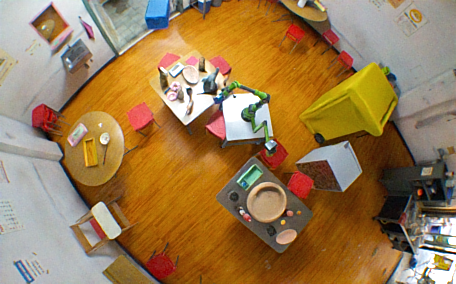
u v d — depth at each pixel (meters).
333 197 2.766
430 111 2.164
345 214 2.738
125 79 2.706
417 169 2.075
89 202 2.285
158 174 2.516
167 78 1.918
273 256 2.479
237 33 3.117
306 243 2.571
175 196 2.490
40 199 1.367
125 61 2.763
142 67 2.778
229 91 1.600
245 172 1.924
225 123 2.088
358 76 1.792
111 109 2.591
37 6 0.921
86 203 2.227
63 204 1.724
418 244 1.979
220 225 2.489
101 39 2.169
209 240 2.428
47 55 1.526
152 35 2.914
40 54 1.411
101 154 1.764
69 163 1.684
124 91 2.669
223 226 2.491
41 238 1.027
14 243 0.669
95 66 2.480
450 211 1.987
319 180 2.308
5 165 1.043
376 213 2.822
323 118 2.461
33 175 1.473
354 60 3.124
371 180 2.929
